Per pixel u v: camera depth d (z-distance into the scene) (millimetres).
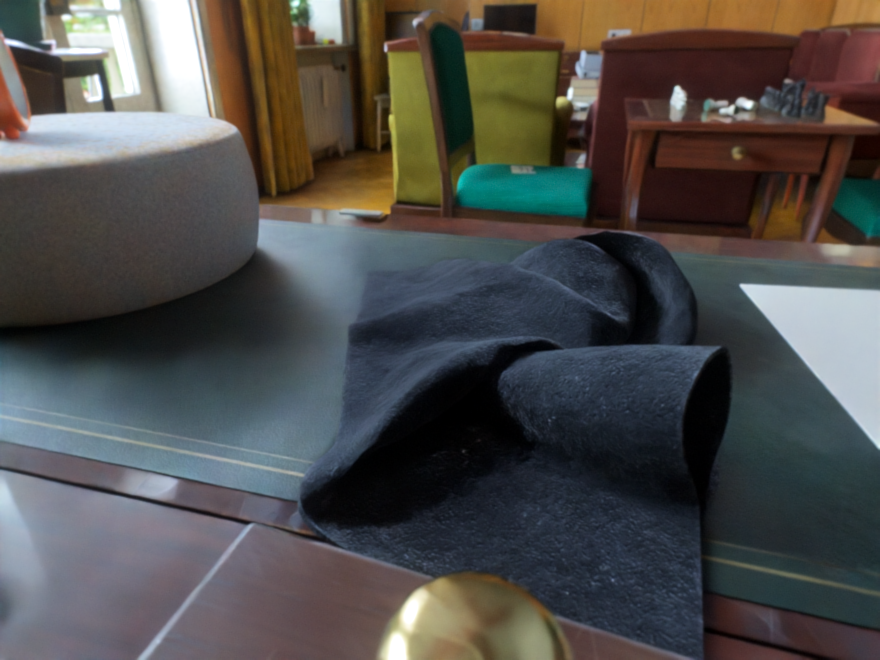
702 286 376
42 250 305
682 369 187
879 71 3029
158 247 335
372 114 4787
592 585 171
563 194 1680
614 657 122
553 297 291
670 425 179
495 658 81
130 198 318
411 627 86
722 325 326
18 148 324
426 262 421
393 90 2229
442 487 207
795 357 293
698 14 4551
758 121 1413
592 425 198
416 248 450
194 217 348
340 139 4952
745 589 172
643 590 169
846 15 4088
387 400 239
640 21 4675
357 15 4540
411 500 202
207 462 224
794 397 261
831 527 193
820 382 272
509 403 225
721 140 1462
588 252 317
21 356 301
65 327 331
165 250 339
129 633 161
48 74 1291
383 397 247
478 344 250
